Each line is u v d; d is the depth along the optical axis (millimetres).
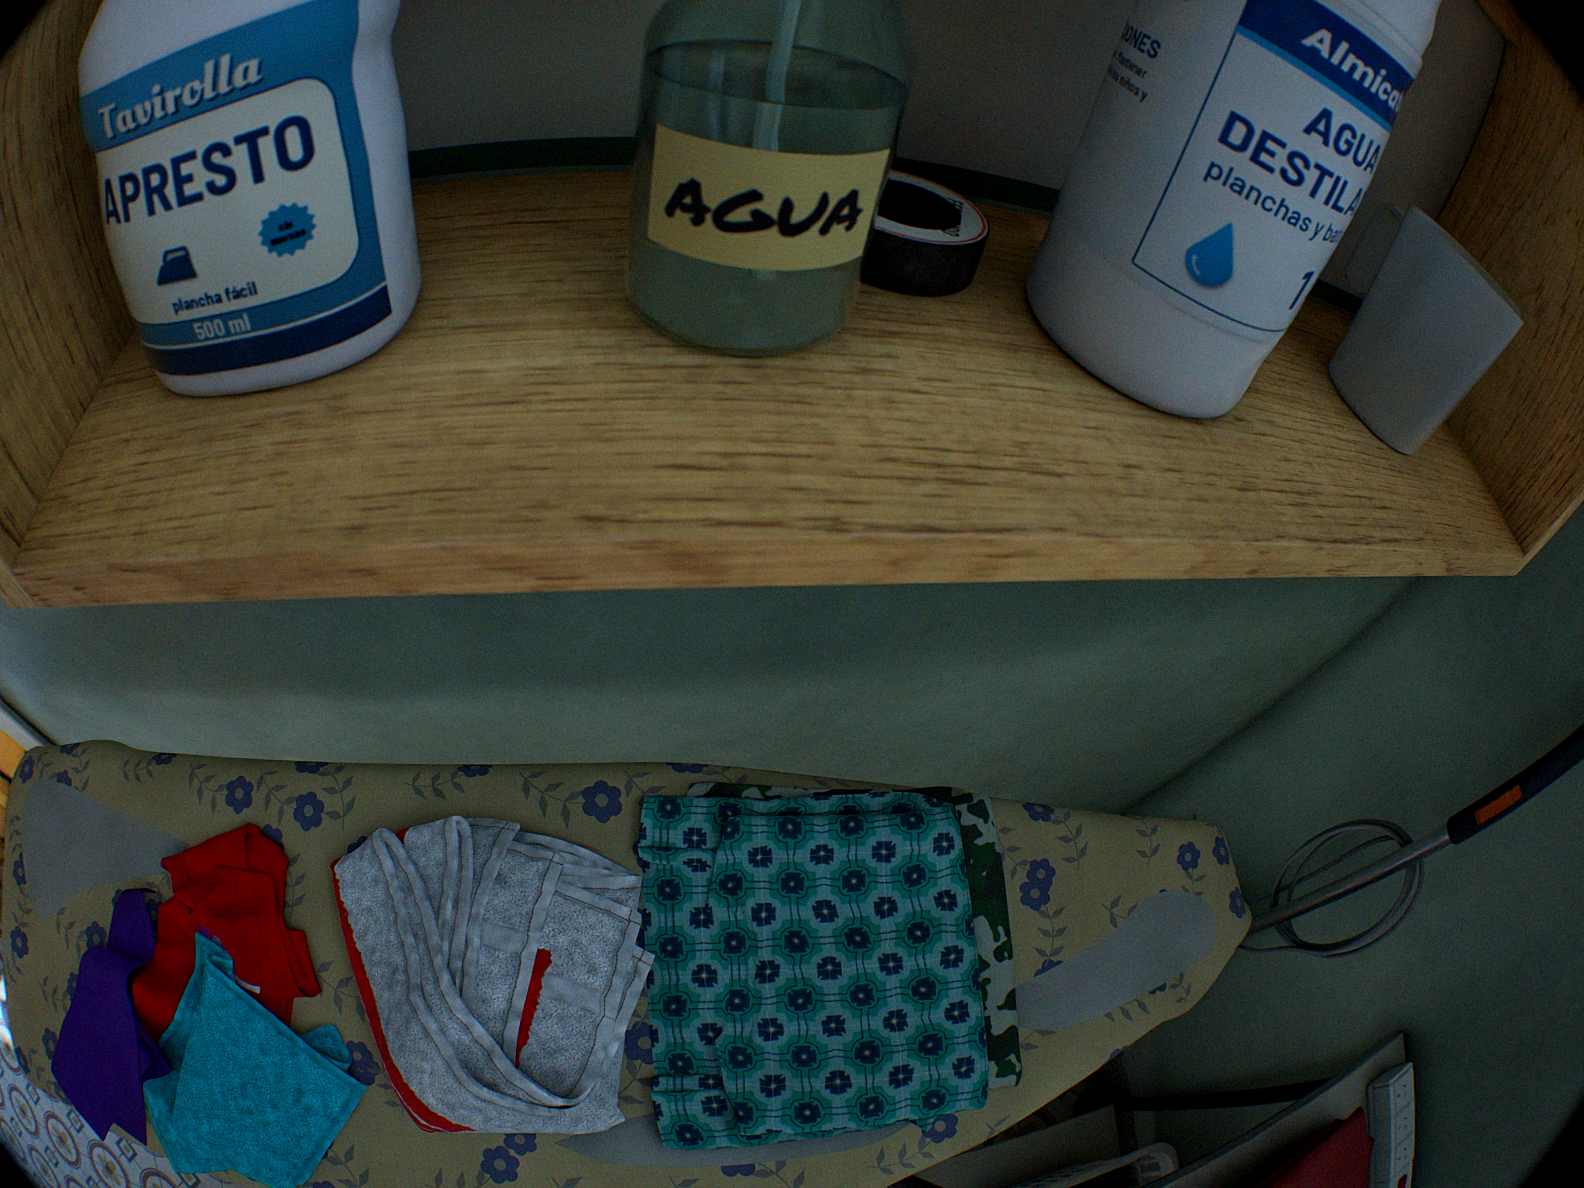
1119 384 196
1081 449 183
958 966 468
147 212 99
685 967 464
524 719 591
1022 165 248
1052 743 820
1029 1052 457
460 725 588
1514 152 160
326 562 135
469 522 141
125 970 321
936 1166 943
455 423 155
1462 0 107
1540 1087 251
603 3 177
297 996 388
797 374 180
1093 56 203
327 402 154
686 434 162
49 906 349
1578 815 358
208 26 70
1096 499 173
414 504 141
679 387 171
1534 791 381
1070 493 172
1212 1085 878
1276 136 120
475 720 583
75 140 95
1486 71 142
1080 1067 452
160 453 138
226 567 130
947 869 501
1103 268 178
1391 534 198
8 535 109
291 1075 343
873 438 171
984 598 523
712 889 496
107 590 127
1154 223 157
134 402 146
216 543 128
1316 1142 398
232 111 91
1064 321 199
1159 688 735
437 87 190
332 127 109
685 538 147
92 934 355
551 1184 360
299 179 112
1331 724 777
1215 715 862
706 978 461
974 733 747
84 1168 552
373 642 468
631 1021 439
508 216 209
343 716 553
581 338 177
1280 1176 371
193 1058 310
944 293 211
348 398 155
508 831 468
